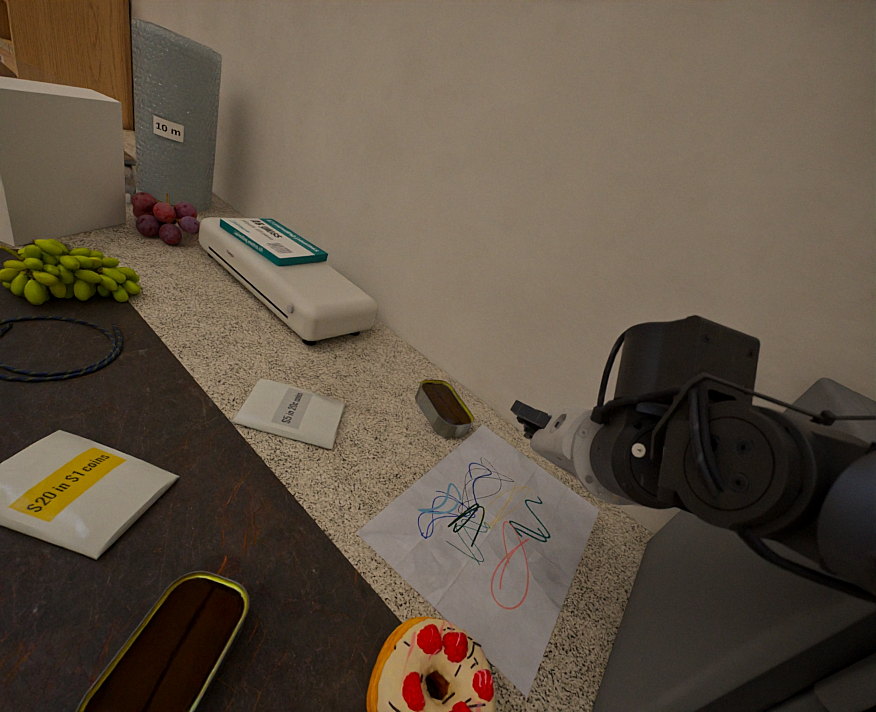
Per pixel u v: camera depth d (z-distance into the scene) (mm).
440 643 312
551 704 353
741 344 240
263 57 867
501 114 593
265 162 940
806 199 424
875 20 374
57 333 494
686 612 326
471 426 645
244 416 482
